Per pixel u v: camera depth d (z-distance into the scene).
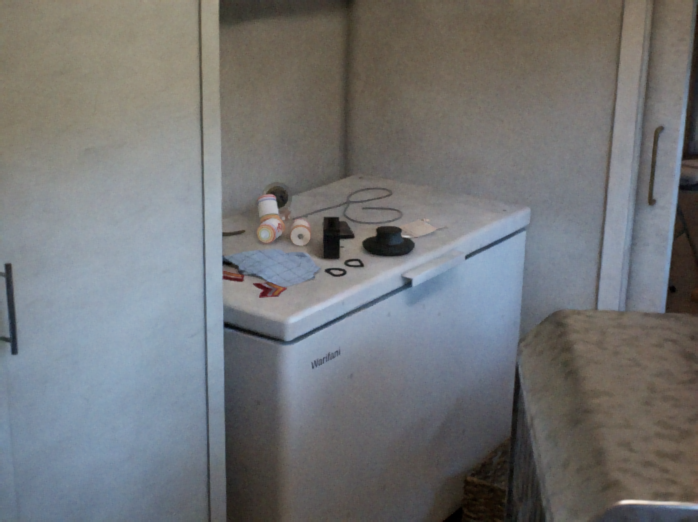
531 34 3.283
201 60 2.276
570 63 3.238
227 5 3.171
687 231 5.529
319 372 2.649
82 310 2.159
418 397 3.043
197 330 2.434
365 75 3.637
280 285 2.692
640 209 3.270
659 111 3.169
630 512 1.573
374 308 2.783
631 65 3.125
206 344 2.461
